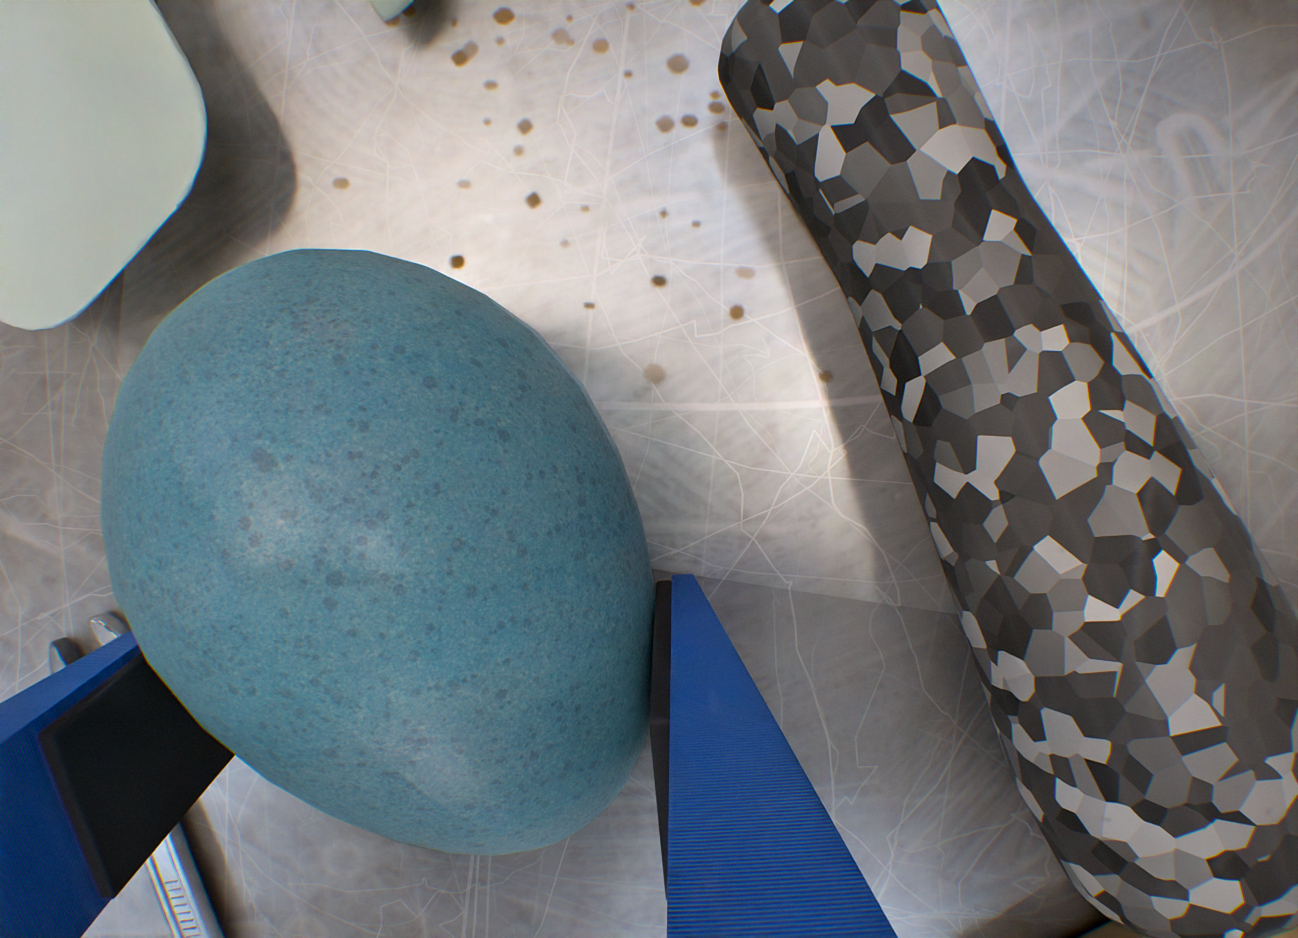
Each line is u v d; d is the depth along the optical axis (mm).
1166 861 83
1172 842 82
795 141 94
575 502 79
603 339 121
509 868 132
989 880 124
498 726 75
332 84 121
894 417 100
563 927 132
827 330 118
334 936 137
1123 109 110
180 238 126
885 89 87
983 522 90
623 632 84
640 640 88
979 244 87
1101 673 84
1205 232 111
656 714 70
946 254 88
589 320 121
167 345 74
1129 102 110
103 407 130
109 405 130
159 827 88
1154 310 113
